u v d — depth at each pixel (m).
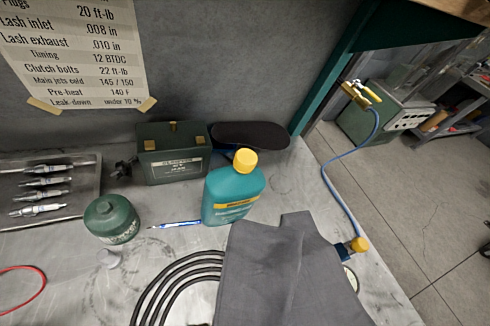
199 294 0.350
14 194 0.375
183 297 0.342
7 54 0.288
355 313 0.359
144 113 0.450
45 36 0.285
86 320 0.297
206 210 0.363
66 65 0.323
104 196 0.331
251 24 0.366
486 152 3.010
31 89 0.335
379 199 1.838
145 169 0.397
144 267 0.356
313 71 0.511
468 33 0.279
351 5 0.397
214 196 0.307
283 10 0.364
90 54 0.322
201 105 0.484
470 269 1.585
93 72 0.345
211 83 0.442
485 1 0.187
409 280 1.404
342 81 0.584
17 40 0.279
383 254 1.486
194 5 0.314
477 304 1.408
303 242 0.448
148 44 0.338
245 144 0.570
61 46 0.301
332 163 1.998
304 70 0.498
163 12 0.309
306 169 0.608
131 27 0.310
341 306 0.362
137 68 0.364
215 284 0.365
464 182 2.351
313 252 0.417
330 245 0.437
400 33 0.357
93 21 0.289
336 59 0.474
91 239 0.363
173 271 0.356
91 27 0.294
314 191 0.561
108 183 0.436
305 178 0.584
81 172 0.433
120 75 0.364
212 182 0.311
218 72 0.425
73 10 0.273
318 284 0.380
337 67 0.487
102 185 0.430
